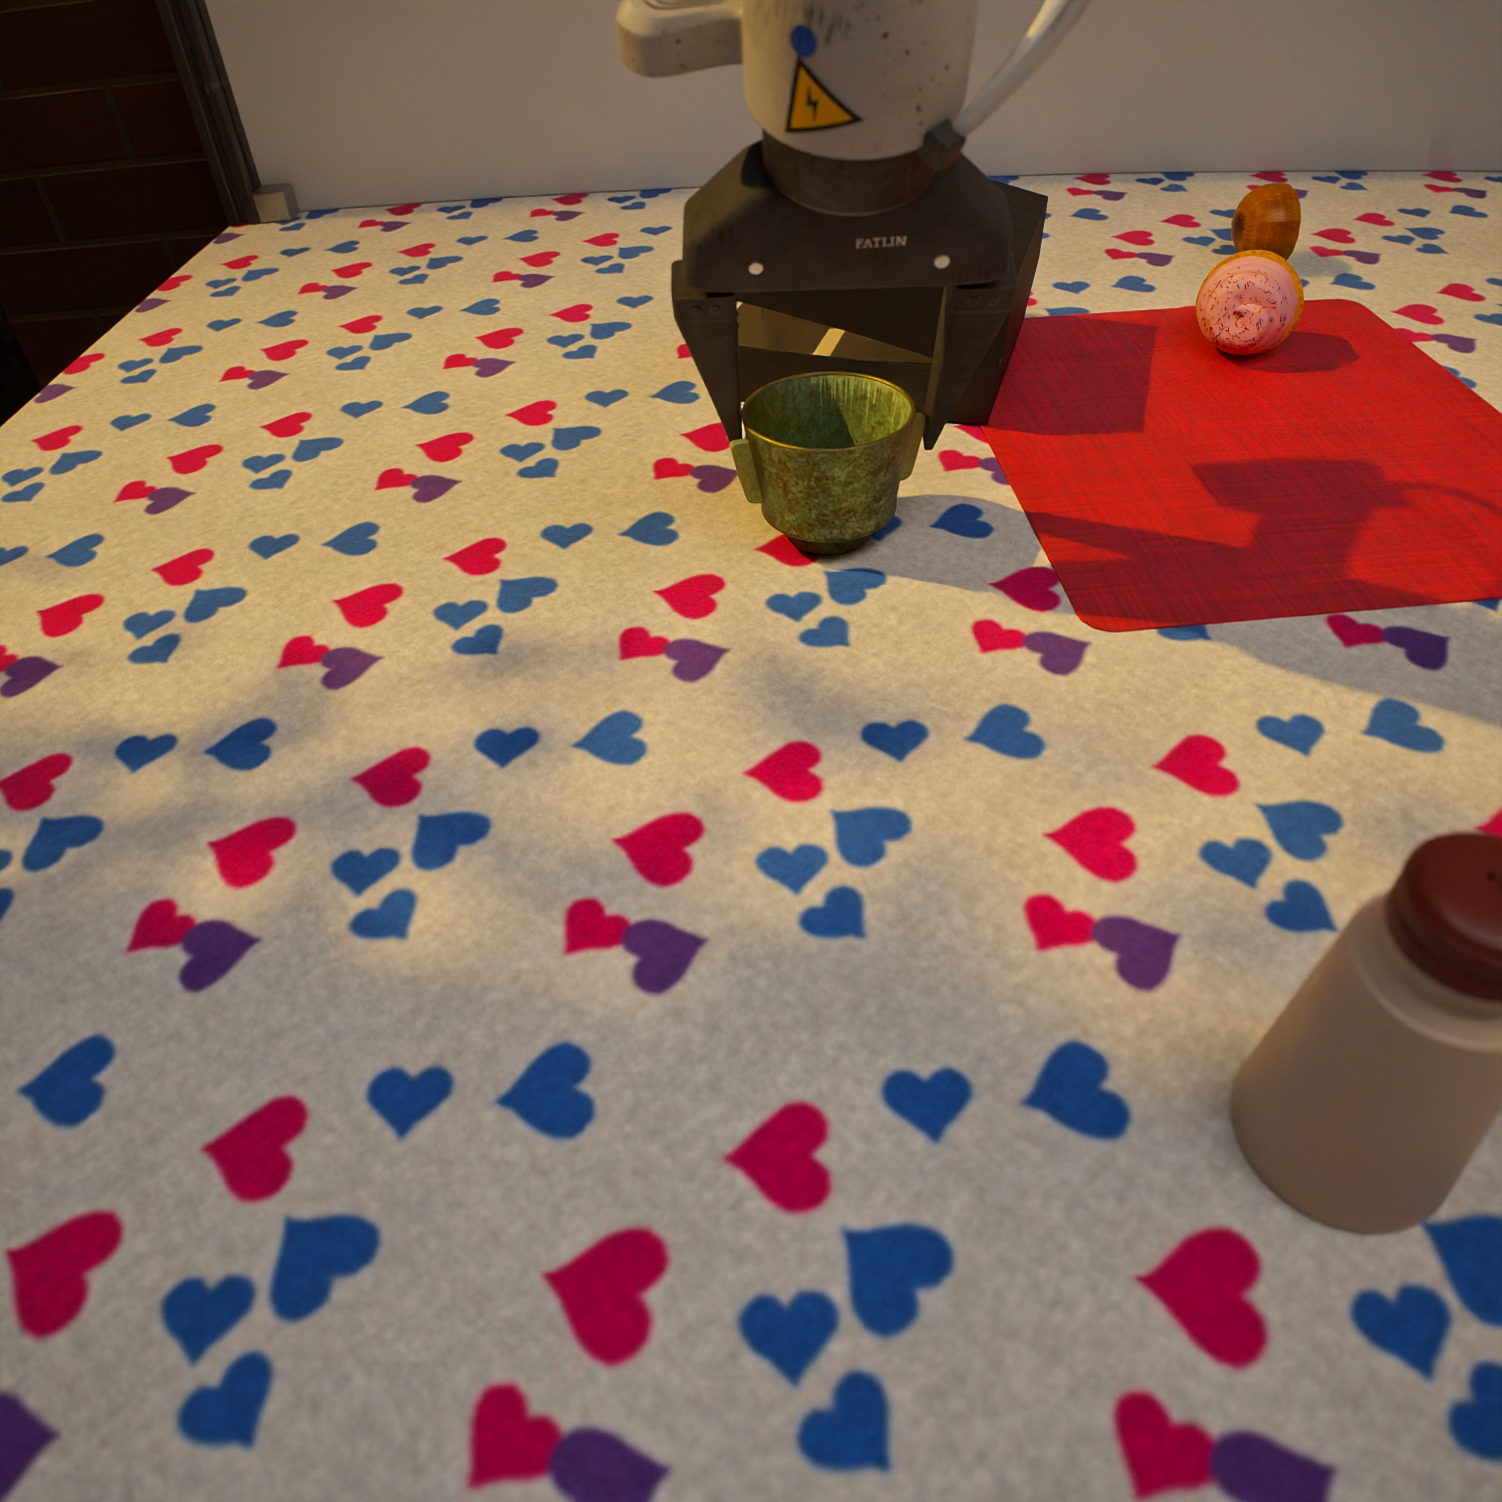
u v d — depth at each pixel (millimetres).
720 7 348
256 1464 256
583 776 425
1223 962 348
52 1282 290
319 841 407
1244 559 508
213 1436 260
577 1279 286
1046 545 524
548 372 699
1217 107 913
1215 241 820
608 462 607
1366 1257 278
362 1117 323
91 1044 346
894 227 393
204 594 533
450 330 761
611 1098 324
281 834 411
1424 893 230
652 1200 301
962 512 551
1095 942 356
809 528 505
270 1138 319
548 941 368
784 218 388
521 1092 327
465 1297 284
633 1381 267
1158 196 904
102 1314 283
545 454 618
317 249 912
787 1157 308
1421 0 848
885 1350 269
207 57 883
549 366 706
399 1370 271
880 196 366
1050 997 342
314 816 417
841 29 308
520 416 655
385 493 596
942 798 407
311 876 395
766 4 315
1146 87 905
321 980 361
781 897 377
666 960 360
